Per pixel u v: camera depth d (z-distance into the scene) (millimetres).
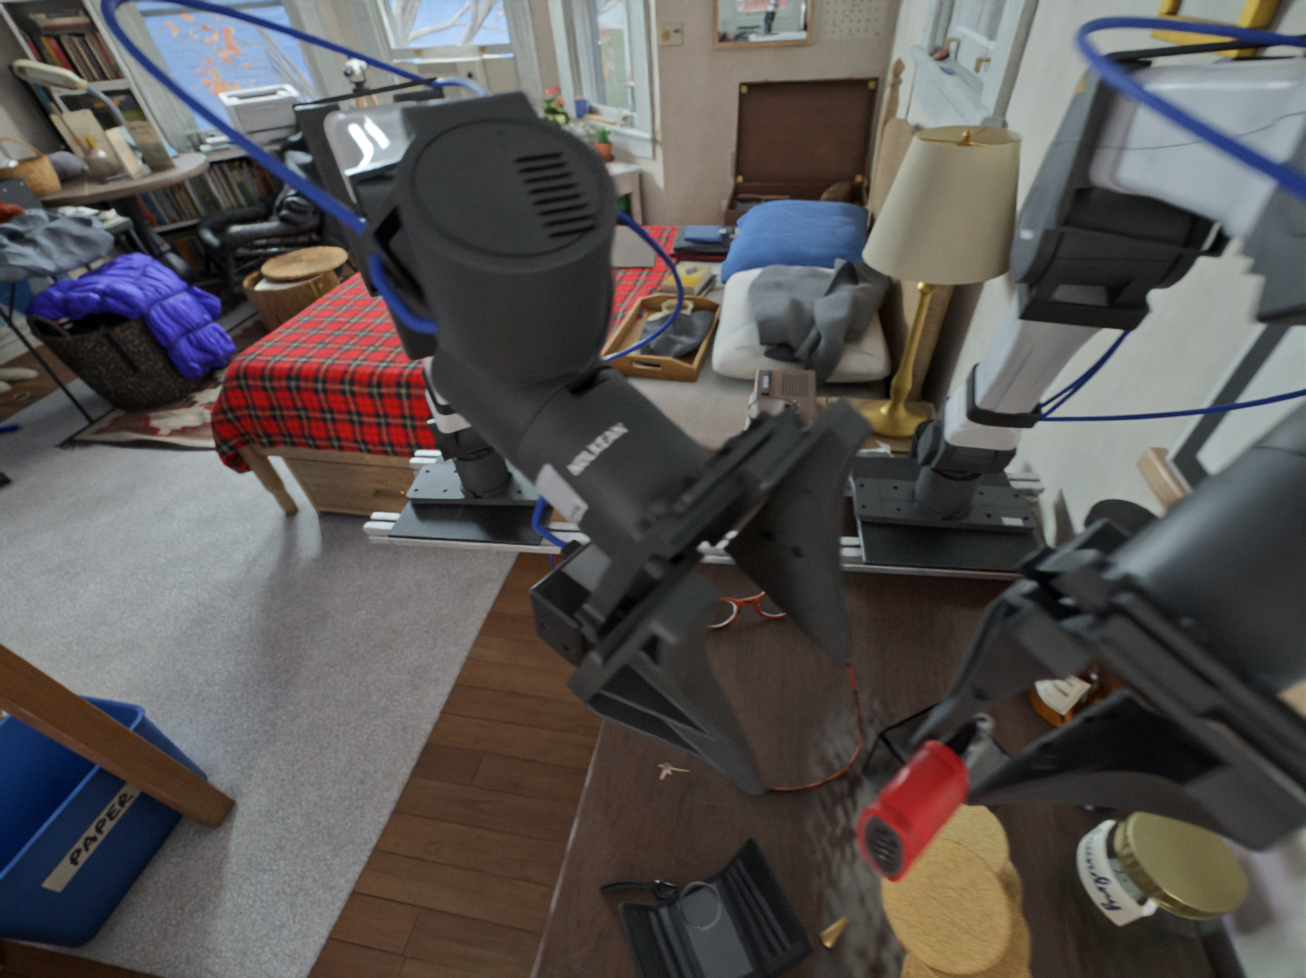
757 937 432
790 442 198
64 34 2994
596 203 156
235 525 2097
